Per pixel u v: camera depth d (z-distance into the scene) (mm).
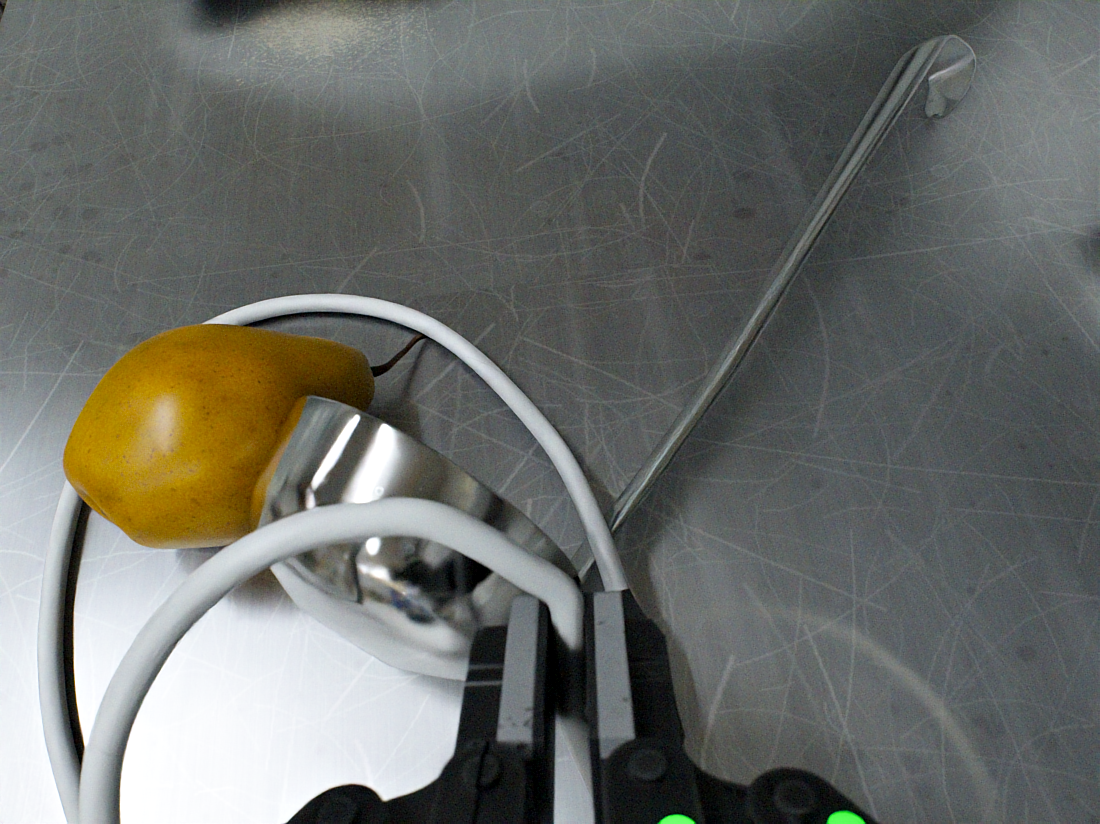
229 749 228
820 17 370
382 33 380
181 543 224
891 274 297
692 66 358
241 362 221
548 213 320
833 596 241
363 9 389
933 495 255
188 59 377
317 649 240
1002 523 249
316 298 297
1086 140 325
